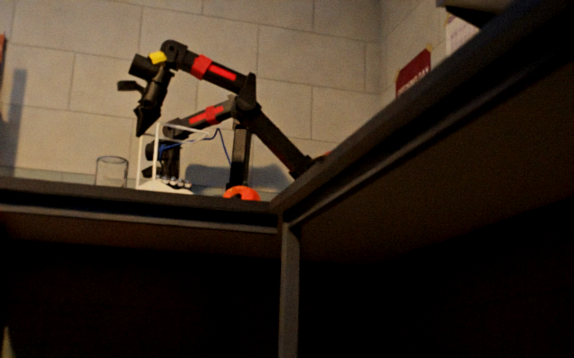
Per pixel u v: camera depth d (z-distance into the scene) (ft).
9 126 8.803
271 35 10.022
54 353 8.370
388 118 4.284
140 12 9.582
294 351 6.241
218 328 8.792
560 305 6.119
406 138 4.323
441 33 8.680
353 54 10.301
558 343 6.095
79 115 9.061
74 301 8.556
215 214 6.618
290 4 10.209
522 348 6.559
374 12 10.550
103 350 8.521
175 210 6.527
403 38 9.714
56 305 8.492
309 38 10.170
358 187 5.080
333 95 10.072
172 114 9.388
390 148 4.529
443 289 8.027
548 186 5.554
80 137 9.004
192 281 8.979
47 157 8.842
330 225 7.128
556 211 5.991
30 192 6.205
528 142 4.589
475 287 7.408
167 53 7.014
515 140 4.559
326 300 9.387
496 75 3.446
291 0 10.227
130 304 8.719
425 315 8.363
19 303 8.389
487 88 3.511
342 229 7.293
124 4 9.547
